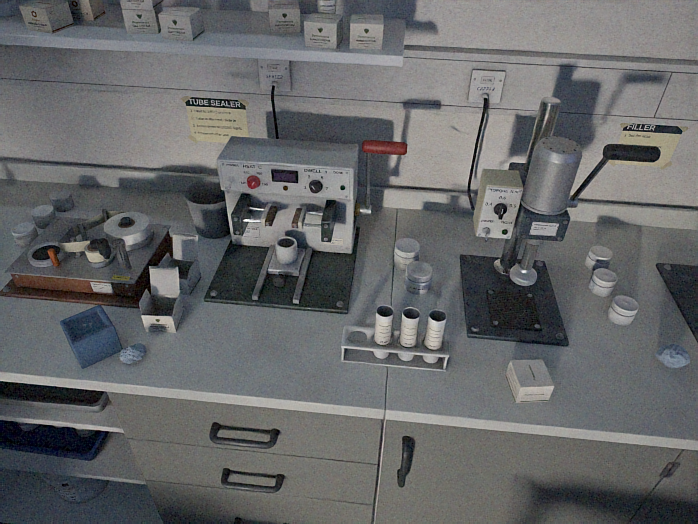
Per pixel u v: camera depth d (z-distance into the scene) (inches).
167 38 43.72
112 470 56.06
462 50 50.70
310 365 43.53
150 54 53.24
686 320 48.24
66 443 58.22
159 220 59.11
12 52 54.57
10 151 64.29
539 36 50.17
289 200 50.95
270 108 57.43
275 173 48.03
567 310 49.25
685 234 59.17
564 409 40.71
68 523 63.31
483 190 41.61
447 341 43.27
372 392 41.56
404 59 51.02
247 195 50.63
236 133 59.58
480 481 45.88
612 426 39.62
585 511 47.22
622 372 43.66
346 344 42.78
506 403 41.03
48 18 43.63
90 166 63.42
